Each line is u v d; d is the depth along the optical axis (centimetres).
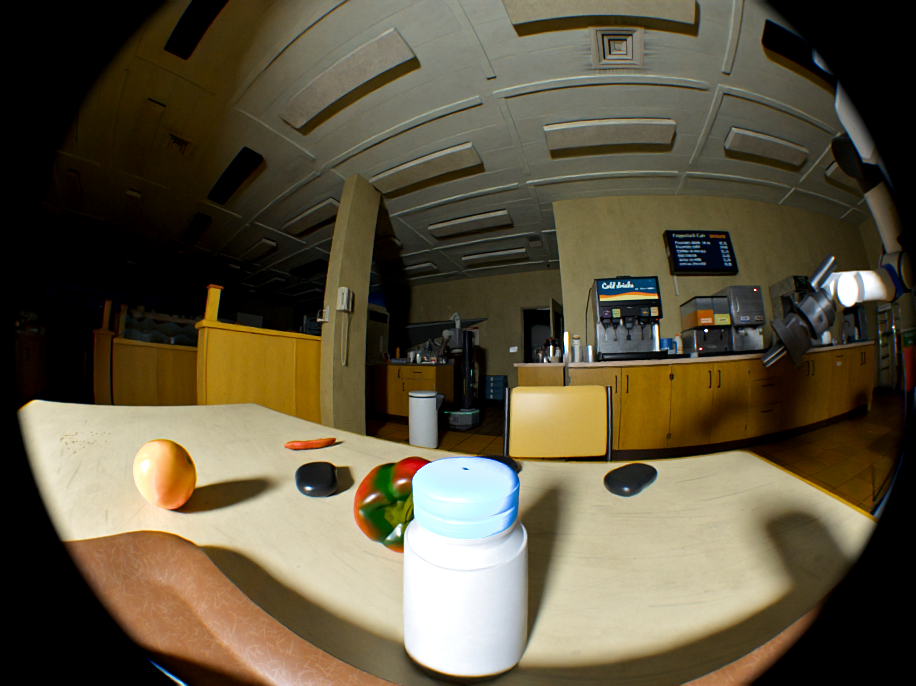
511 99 156.6
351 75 116.7
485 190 288.5
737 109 86.2
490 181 272.9
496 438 293.1
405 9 73.8
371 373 392.1
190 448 23.3
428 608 5.9
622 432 189.0
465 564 6.3
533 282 574.9
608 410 73.7
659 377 181.8
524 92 146.5
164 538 5.7
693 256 216.2
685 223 235.2
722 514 12.6
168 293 457.9
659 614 6.2
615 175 232.7
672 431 171.0
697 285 227.5
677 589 7.5
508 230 392.4
